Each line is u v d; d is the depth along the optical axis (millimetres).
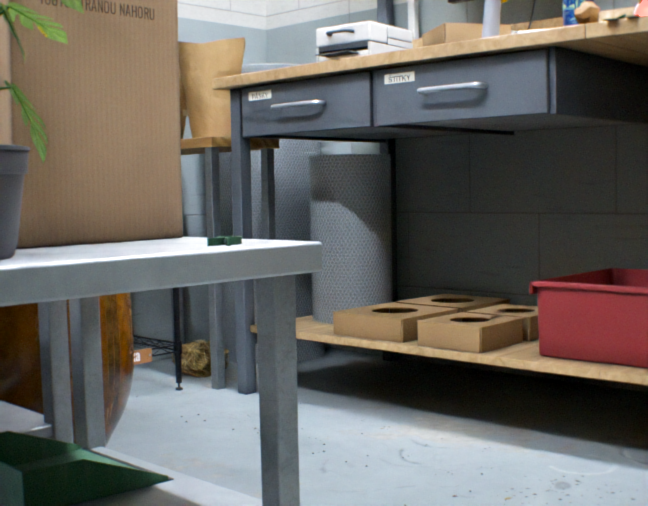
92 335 1349
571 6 1989
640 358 1867
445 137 2943
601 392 2535
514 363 2008
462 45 1977
